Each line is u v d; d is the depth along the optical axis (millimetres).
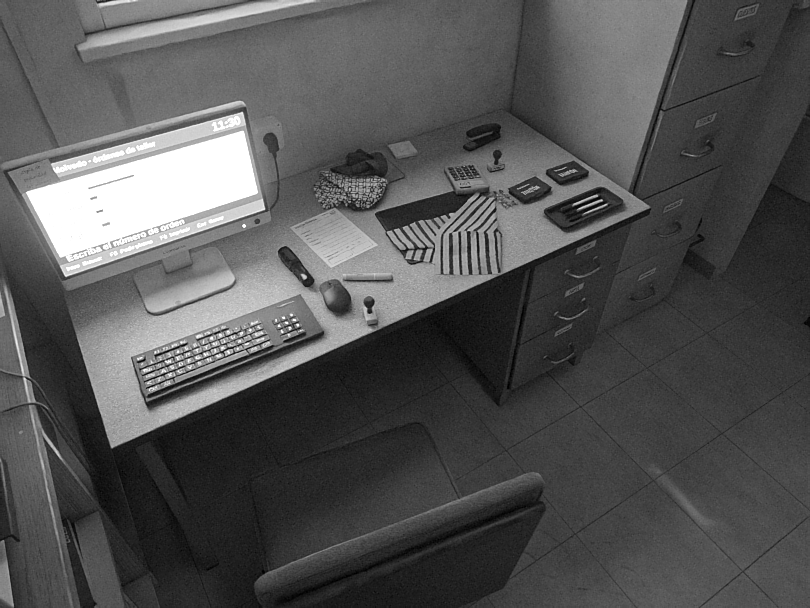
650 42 1579
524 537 930
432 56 1869
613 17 1649
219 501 1888
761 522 1836
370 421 2095
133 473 1957
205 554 1677
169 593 1695
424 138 2001
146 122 1532
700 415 2109
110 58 1400
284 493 1404
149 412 1239
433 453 1489
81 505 1336
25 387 1062
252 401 2155
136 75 1452
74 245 1310
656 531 1817
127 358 1340
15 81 1328
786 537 1803
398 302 1461
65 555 867
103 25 1392
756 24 1630
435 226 1657
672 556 1764
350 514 1373
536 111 2058
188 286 1487
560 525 1831
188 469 1967
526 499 876
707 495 1898
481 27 1901
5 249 1539
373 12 1676
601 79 1765
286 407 2137
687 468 1965
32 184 1198
